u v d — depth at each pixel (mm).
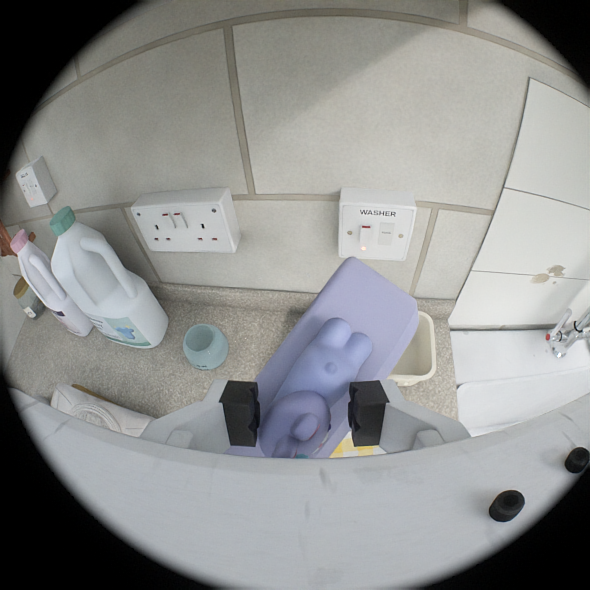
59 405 311
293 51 224
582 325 392
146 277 519
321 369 96
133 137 298
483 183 310
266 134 299
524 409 570
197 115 281
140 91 249
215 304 531
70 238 308
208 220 357
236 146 312
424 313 441
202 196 346
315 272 462
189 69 236
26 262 333
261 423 91
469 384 455
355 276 130
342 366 99
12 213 399
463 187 320
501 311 483
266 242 424
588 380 470
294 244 422
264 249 435
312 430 72
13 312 631
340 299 125
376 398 85
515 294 444
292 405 88
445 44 196
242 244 431
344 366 100
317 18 194
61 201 378
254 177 344
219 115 282
